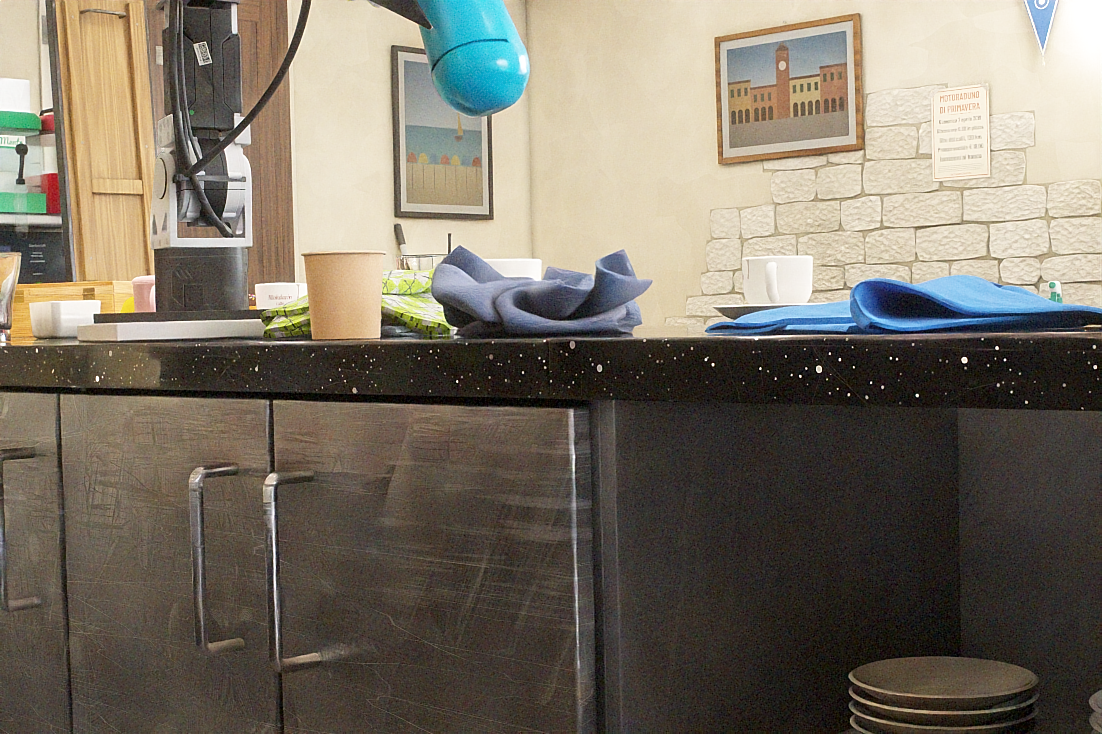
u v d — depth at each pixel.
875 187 5.583
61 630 1.406
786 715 1.105
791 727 1.109
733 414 1.062
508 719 1.024
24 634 1.452
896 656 1.200
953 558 1.256
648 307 6.322
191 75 1.488
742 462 1.069
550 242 6.670
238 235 1.538
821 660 1.133
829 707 1.141
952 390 0.775
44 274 4.713
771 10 5.860
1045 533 1.211
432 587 1.069
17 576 1.456
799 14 5.777
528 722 1.012
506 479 1.016
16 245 4.651
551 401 1.559
